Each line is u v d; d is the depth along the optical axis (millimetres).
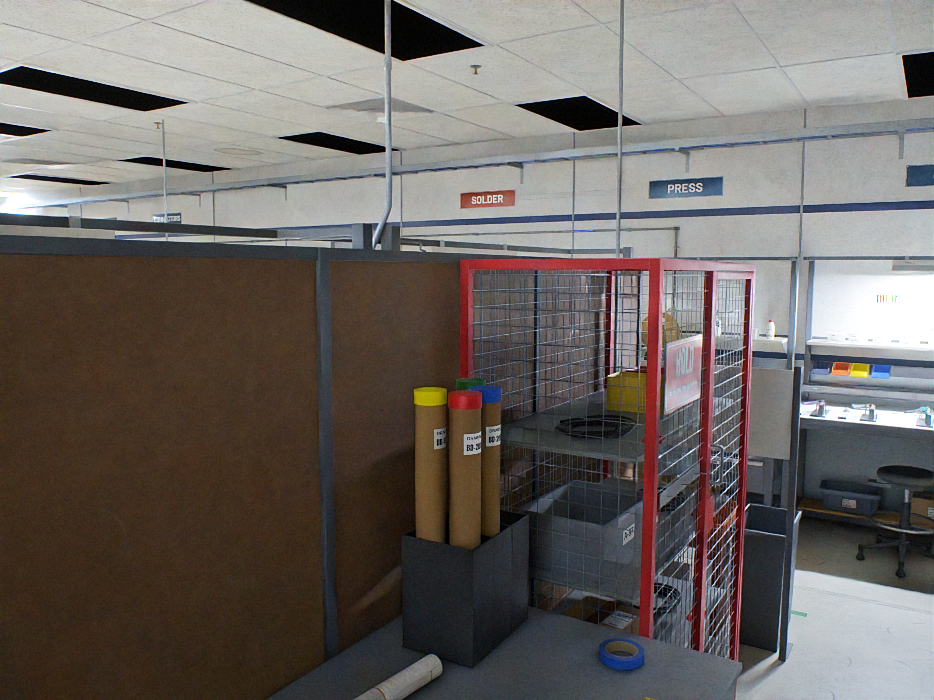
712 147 5659
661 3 3281
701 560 2459
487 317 2414
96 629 1316
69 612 1272
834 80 4557
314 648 1804
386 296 1967
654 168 5987
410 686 1653
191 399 1465
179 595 1464
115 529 1339
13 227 1481
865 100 5072
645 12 3398
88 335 1276
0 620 1174
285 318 1666
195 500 1485
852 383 5341
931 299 5030
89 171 8752
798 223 5445
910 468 4698
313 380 1752
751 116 5555
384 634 1957
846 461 5405
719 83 4666
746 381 2895
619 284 3394
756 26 3573
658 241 6022
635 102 5210
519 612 1999
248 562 1612
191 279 1449
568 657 1841
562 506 2500
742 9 3343
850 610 4005
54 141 6704
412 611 1865
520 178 6642
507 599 1931
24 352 1186
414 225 7317
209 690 1539
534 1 3269
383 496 2004
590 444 2170
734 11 3359
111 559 1335
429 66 4317
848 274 5295
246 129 6219
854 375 5101
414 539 1842
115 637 1349
